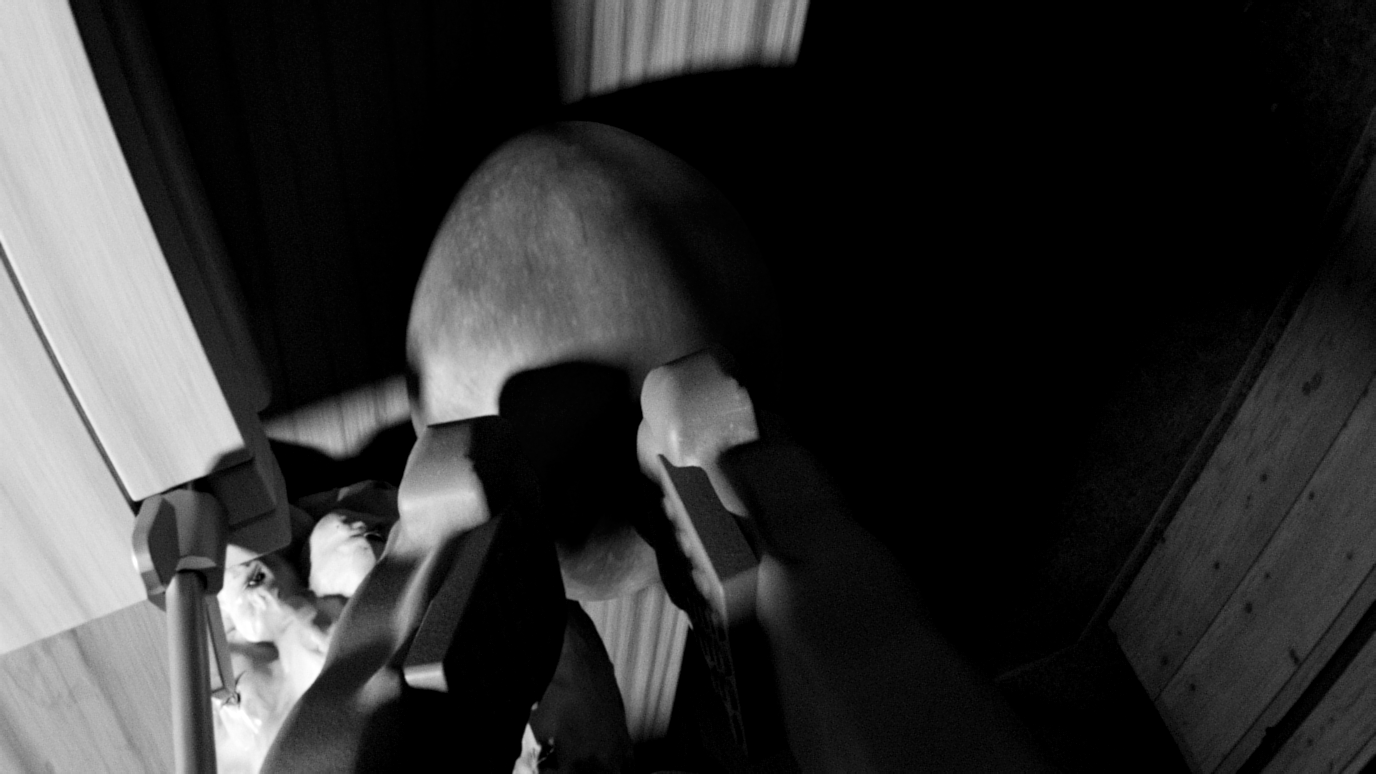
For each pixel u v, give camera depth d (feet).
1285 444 7.196
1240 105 5.153
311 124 0.560
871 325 2.503
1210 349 6.746
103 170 0.384
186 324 0.442
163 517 0.464
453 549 0.423
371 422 0.716
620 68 0.617
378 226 0.618
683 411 0.432
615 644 1.048
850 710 0.309
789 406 2.576
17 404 0.429
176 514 0.486
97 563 0.505
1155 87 4.774
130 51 0.444
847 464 2.869
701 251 0.539
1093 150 4.880
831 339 2.472
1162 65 4.692
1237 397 7.472
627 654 1.072
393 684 0.365
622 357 0.502
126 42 0.440
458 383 0.519
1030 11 2.060
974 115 2.184
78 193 0.385
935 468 6.209
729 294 0.546
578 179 0.524
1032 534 7.416
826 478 0.412
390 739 0.353
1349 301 6.487
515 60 0.586
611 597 0.605
